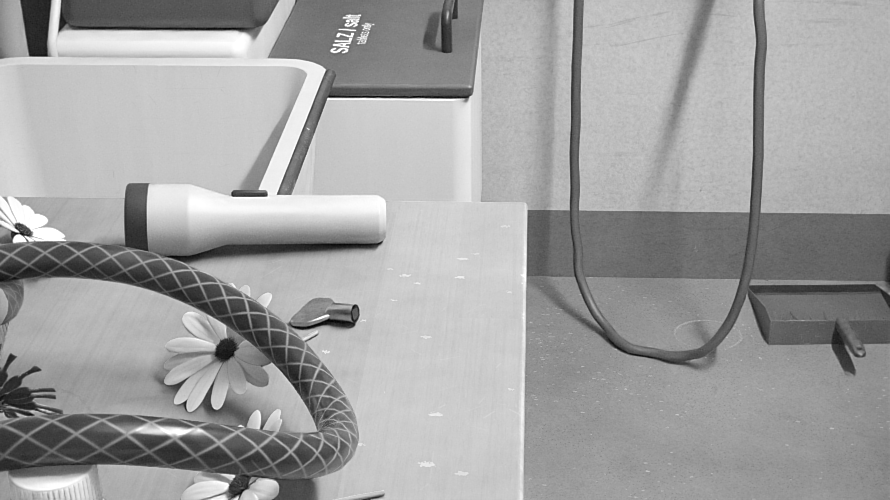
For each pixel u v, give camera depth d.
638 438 2.179
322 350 0.725
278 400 0.683
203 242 0.806
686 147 2.526
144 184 0.808
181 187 0.808
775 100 2.476
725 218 2.586
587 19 2.428
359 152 1.470
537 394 2.295
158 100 1.379
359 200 0.821
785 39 2.425
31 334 0.743
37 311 0.765
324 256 0.820
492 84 2.491
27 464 0.480
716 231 2.599
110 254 0.669
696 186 2.560
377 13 1.649
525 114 2.514
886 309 2.524
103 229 0.856
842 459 2.124
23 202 0.892
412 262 0.812
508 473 0.627
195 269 0.675
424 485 0.620
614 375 2.344
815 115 2.485
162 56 1.433
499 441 0.650
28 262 0.660
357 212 0.817
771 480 2.079
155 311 0.764
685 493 2.053
